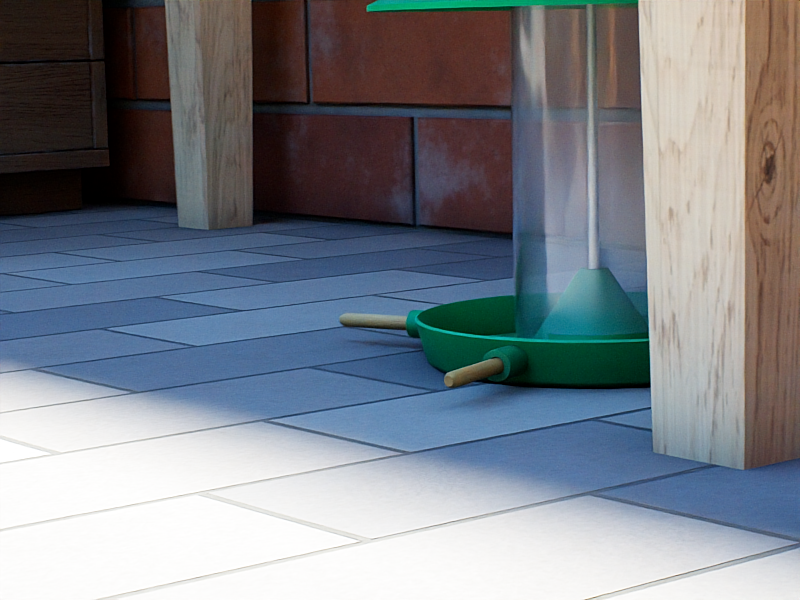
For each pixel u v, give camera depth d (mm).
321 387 1019
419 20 1772
